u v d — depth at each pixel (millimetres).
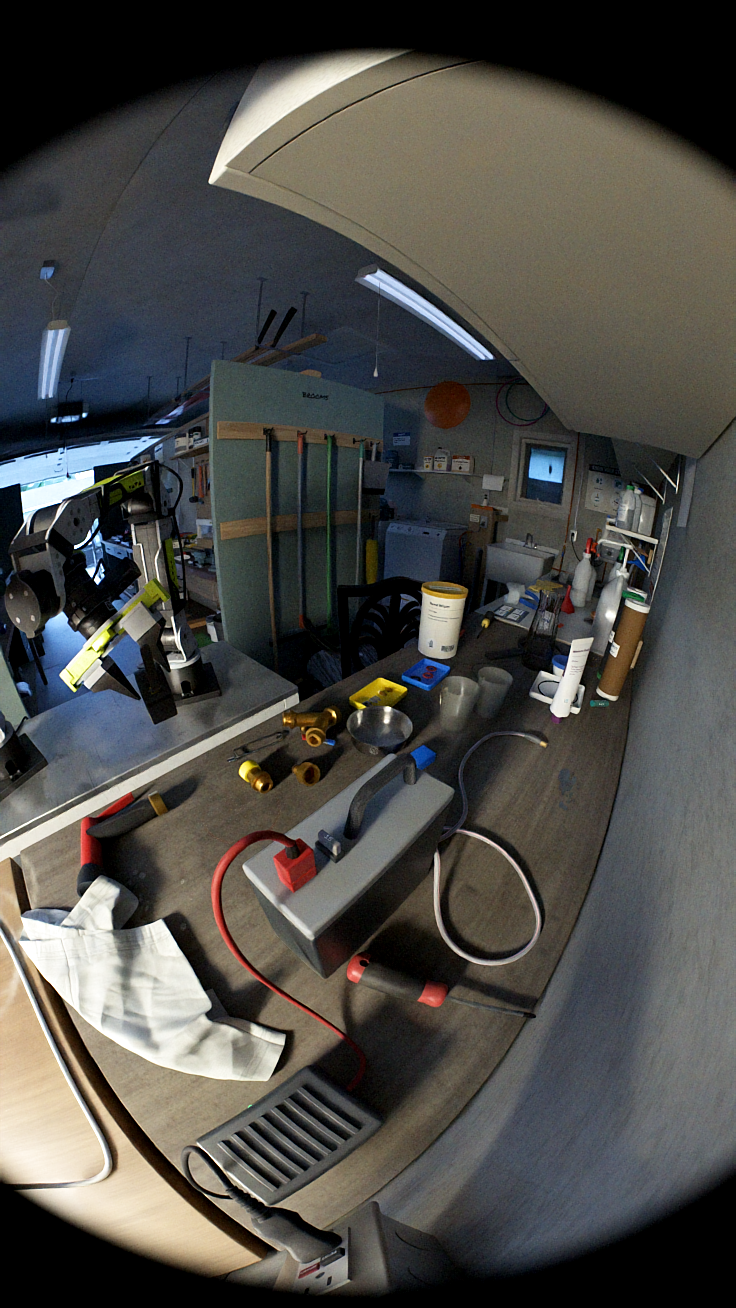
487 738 615
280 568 1832
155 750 545
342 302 1517
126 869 345
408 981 250
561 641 1061
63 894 284
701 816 169
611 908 245
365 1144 110
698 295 61
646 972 118
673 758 289
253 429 1347
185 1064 153
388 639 1406
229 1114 123
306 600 2065
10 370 1049
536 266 112
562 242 78
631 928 179
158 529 506
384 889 263
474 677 819
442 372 2869
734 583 225
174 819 430
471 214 75
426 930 322
